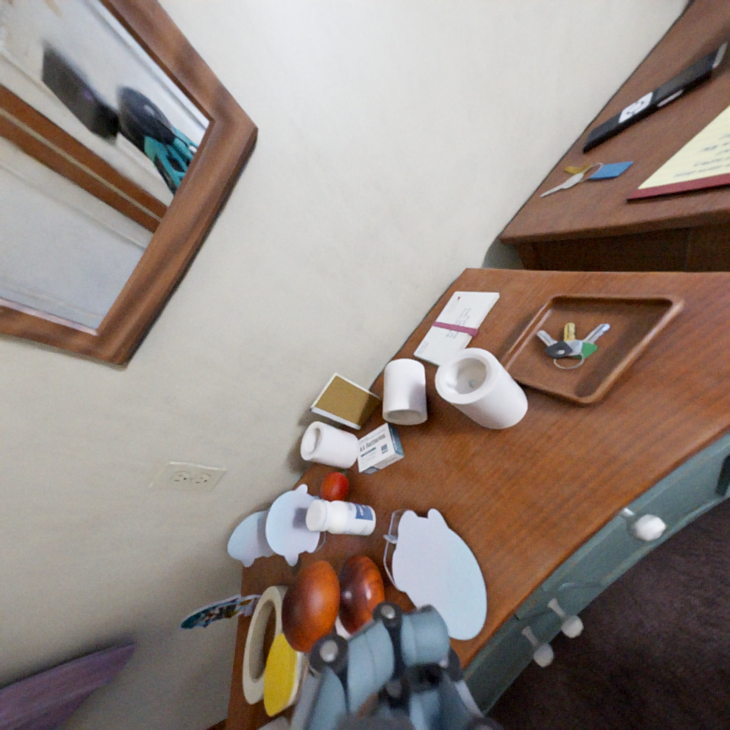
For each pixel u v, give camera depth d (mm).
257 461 570
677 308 258
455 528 314
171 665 765
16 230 292
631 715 661
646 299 276
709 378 238
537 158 514
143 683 744
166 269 339
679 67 435
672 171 358
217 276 379
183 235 331
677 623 659
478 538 293
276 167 352
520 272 421
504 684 695
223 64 303
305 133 350
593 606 734
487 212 521
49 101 268
